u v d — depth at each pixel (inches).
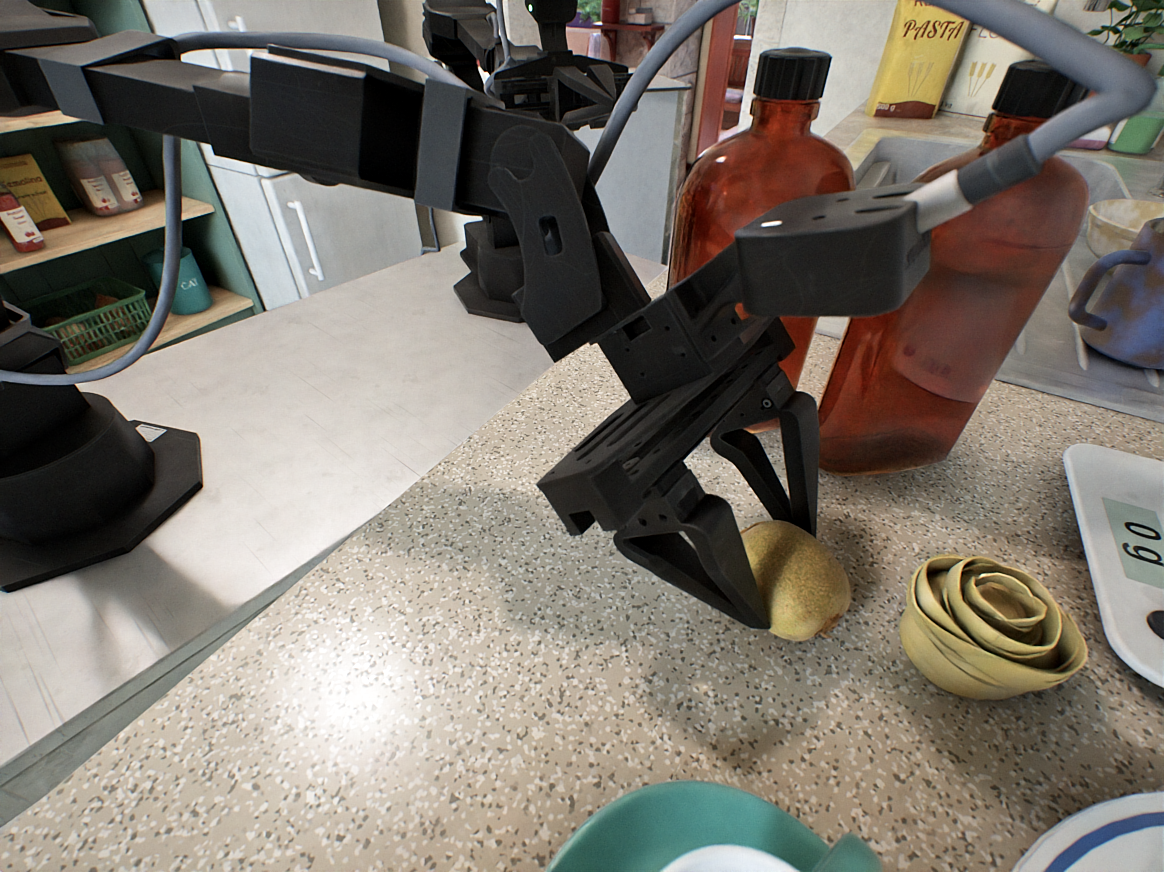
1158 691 9.53
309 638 10.10
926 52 44.51
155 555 19.10
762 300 6.61
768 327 10.49
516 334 30.98
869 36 58.54
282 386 26.88
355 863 7.57
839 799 8.23
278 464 22.67
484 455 13.96
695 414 9.16
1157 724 9.11
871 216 5.72
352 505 20.99
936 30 43.59
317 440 23.85
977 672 9.06
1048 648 8.63
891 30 45.27
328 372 27.86
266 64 7.55
